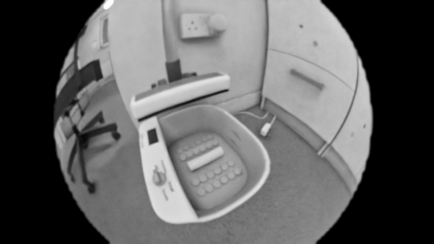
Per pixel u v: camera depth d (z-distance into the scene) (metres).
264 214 0.244
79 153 0.236
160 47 0.289
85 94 0.913
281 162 0.387
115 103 0.872
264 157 0.275
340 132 0.235
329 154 0.318
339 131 0.242
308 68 0.307
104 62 1.493
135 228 0.178
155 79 0.342
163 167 0.232
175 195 0.183
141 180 0.340
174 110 0.451
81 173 0.179
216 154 0.384
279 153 0.422
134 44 0.234
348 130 0.189
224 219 0.249
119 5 0.096
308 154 0.389
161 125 0.415
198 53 0.368
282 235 0.159
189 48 0.341
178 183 0.207
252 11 0.334
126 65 0.257
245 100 0.631
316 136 0.386
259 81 0.628
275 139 0.484
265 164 0.258
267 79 0.532
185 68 0.378
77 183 0.169
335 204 0.126
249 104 0.673
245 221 0.236
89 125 0.427
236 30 0.374
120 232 0.128
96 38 0.950
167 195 0.181
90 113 0.789
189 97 0.247
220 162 0.392
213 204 0.275
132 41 0.224
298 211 0.212
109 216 0.165
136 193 0.294
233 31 0.372
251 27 0.391
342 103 0.204
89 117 0.720
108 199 0.229
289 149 0.430
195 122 0.493
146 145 0.281
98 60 0.238
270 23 0.346
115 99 0.954
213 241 0.189
